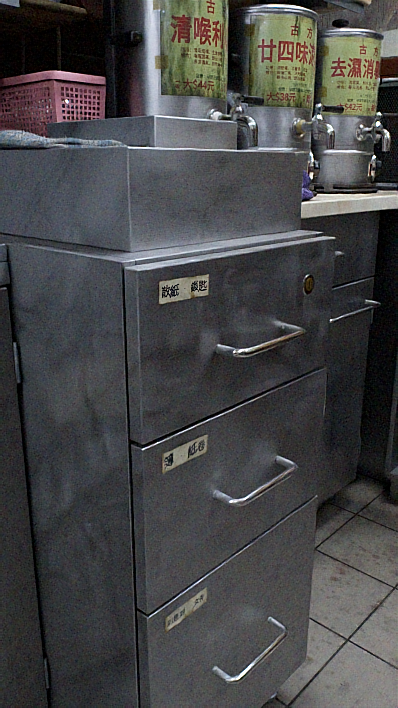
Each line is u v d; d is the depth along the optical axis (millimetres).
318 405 830
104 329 579
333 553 1394
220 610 752
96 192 610
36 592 797
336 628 1169
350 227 1272
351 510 1568
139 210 591
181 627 696
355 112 1347
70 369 636
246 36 1128
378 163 1451
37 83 952
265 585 825
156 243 617
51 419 686
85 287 585
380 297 1588
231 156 674
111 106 1160
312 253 737
